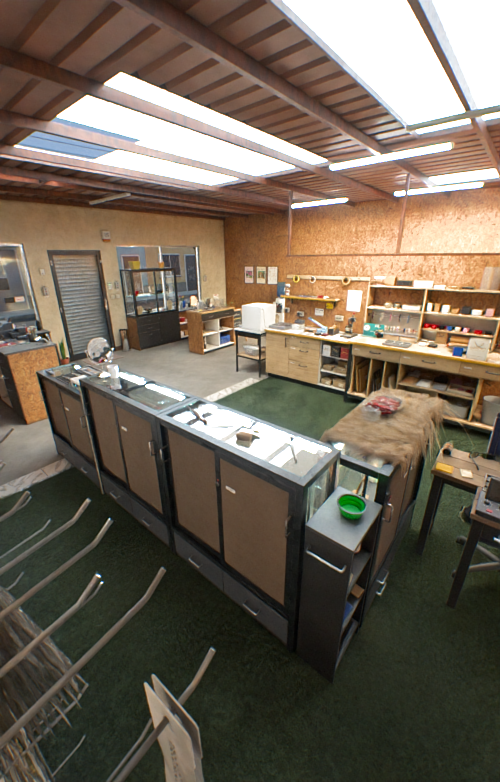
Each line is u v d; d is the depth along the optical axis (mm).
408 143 3151
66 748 1391
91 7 1369
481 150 3366
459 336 4002
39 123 2459
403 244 6328
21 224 5520
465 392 3723
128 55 1712
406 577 2124
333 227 7097
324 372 5134
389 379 4281
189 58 1751
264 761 1351
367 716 1481
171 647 1757
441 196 5723
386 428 1814
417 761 1343
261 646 1759
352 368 4482
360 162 3385
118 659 1703
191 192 5424
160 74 1901
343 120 2574
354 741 1404
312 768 1330
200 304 7011
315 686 1585
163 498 2162
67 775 1312
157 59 1801
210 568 2027
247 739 1410
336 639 1474
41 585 225
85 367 3232
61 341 6246
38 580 2127
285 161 3444
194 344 7127
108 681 1617
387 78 2094
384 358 4129
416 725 1447
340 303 5004
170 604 1980
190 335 7125
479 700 1526
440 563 2214
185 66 1826
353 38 1698
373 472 1485
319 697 1546
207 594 2037
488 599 1979
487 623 1849
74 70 1836
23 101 2179
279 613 1682
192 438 1729
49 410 3327
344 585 1342
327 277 4996
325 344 4867
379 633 1806
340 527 1366
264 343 7891
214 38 1553
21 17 1412
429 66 1957
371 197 6108
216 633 1824
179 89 2079
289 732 1431
